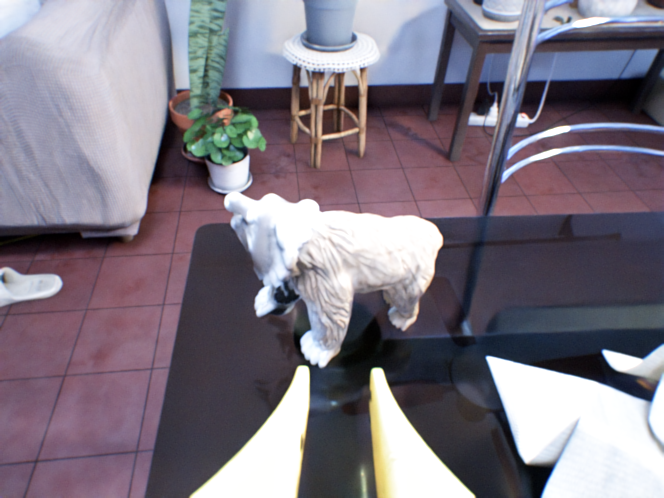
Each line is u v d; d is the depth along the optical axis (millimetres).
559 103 2203
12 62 984
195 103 1680
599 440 233
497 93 2157
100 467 981
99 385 1114
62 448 1007
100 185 1209
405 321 322
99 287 1330
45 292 1287
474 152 1884
